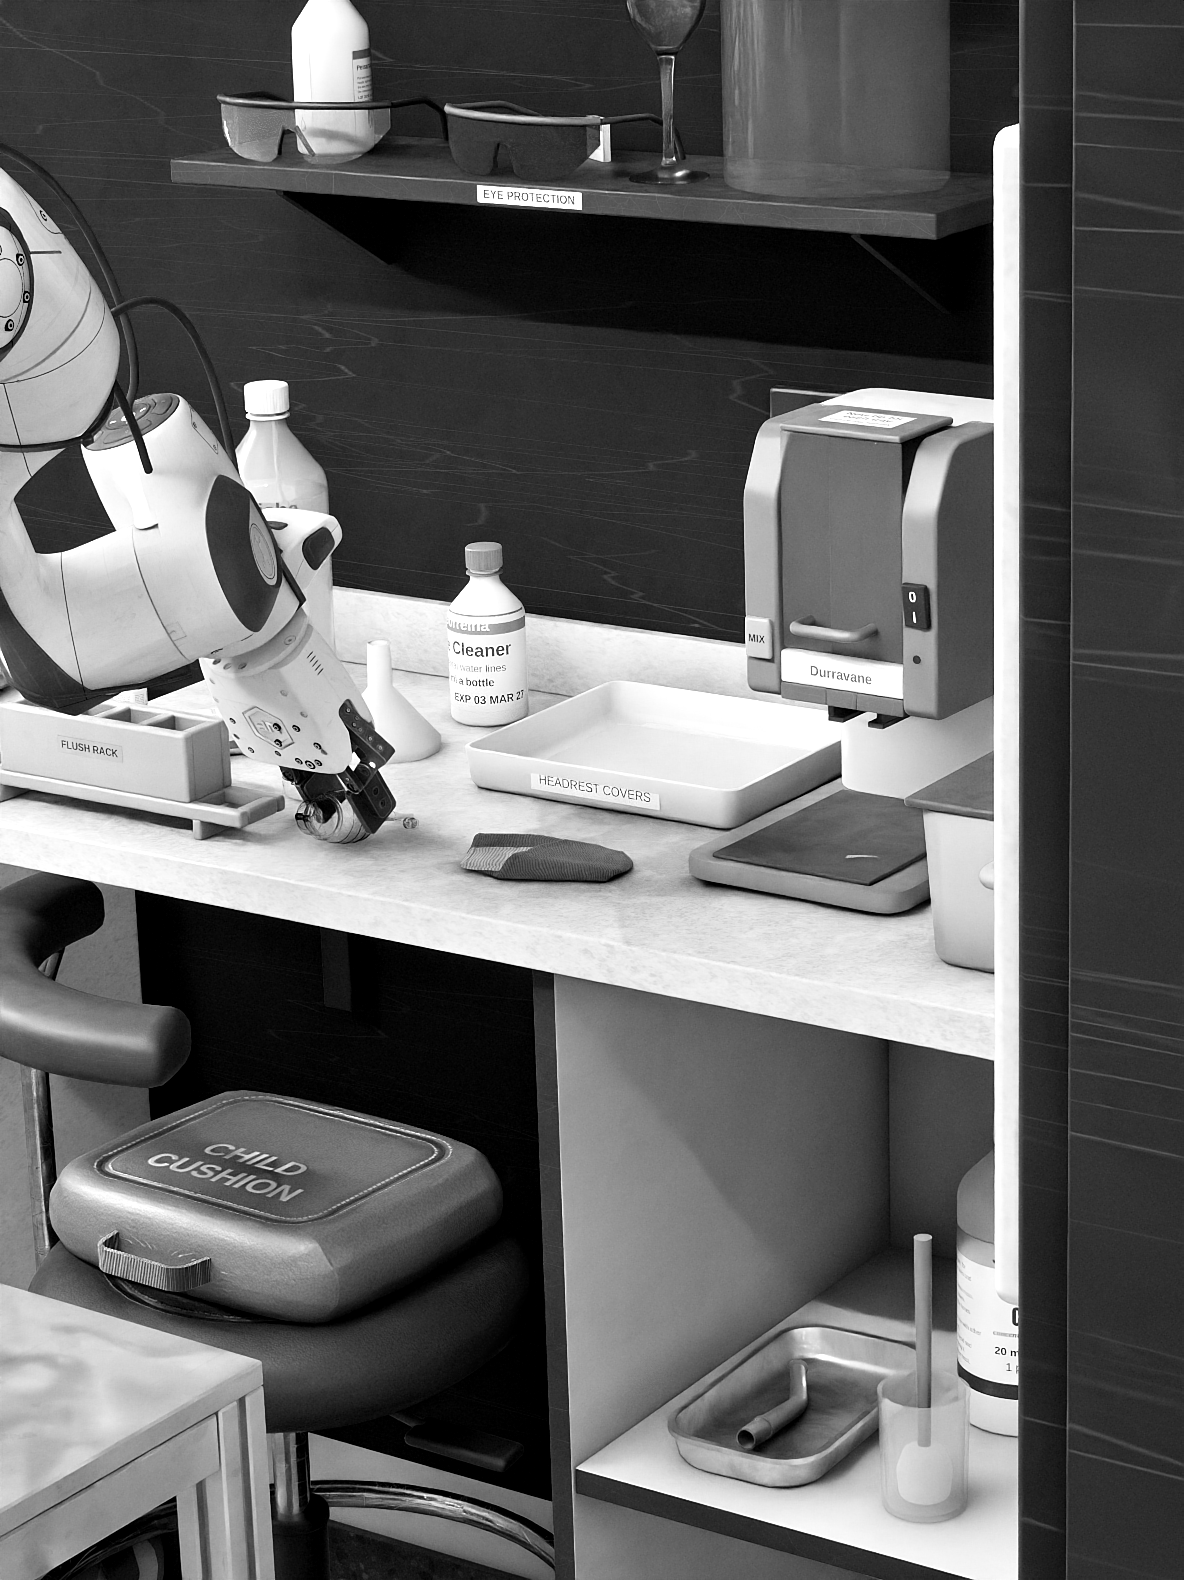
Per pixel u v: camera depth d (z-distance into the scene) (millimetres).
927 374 2894
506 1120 3305
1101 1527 615
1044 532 581
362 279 3158
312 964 3379
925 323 2883
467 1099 3323
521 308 3079
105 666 2526
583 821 2829
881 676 2642
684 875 2707
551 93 3011
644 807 2825
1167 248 551
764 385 2974
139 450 2522
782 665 2686
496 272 3083
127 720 2872
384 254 3118
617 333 3035
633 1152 2757
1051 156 564
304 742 2704
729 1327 2904
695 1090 2815
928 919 2605
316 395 3215
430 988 3313
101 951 3321
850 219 2699
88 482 3377
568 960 2605
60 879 3016
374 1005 3353
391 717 2988
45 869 2850
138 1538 3237
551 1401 2742
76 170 3293
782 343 2956
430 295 3125
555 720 2998
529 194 2840
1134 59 547
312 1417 2825
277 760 2742
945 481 2586
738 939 2579
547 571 3132
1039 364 574
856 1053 3007
